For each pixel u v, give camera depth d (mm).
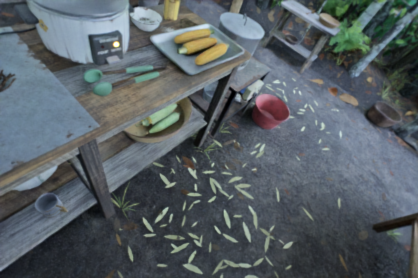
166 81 695
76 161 972
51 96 537
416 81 3000
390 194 1814
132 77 662
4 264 689
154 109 707
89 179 726
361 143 2141
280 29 2808
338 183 1723
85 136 499
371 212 1635
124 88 625
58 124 497
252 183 1494
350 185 1747
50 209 745
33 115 493
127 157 1031
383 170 1982
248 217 1333
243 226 1290
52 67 597
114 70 625
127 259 1032
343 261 1329
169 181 1332
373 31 3573
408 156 2238
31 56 599
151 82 672
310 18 2350
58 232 1020
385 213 1669
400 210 1731
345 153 1978
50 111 511
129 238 1087
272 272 1178
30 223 772
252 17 3160
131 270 1010
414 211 1771
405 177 2007
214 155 1549
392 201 1770
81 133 499
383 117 2312
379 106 2525
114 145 1050
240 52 918
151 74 666
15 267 906
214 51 805
